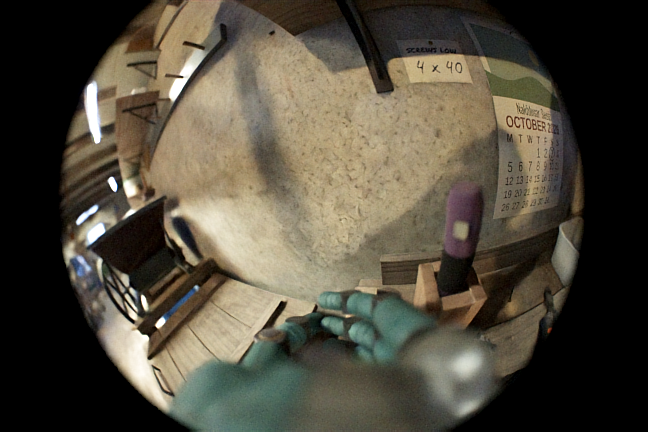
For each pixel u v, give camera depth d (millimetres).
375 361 100
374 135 206
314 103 215
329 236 306
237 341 272
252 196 340
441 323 123
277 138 261
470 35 67
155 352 148
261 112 250
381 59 148
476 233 93
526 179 112
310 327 162
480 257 182
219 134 306
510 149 117
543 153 72
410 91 160
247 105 253
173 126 378
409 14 95
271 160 283
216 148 327
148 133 530
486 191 164
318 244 325
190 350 215
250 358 72
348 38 150
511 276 136
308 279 392
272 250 394
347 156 233
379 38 136
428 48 116
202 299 411
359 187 246
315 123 228
